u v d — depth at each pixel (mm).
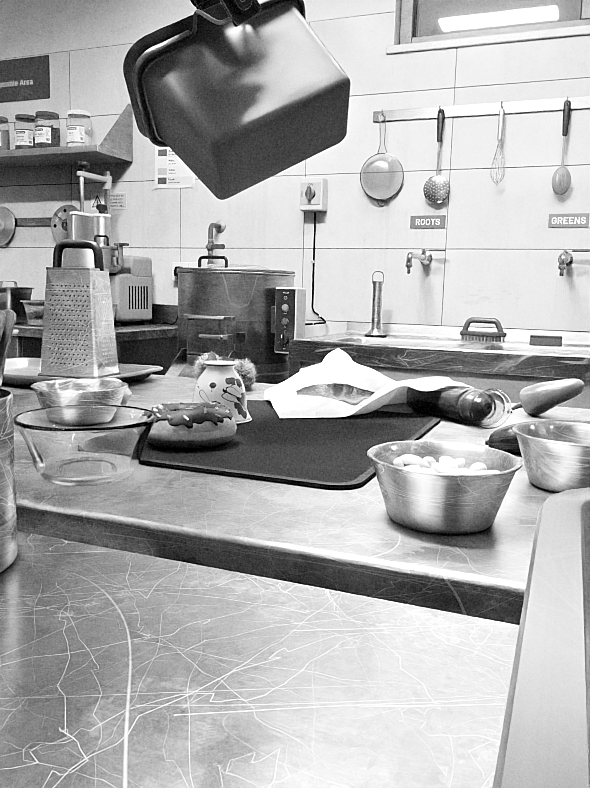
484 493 480
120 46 3225
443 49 2712
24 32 3407
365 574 448
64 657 318
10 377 1150
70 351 1184
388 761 253
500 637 348
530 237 2680
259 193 3063
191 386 1214
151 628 347
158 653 324
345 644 337
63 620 353
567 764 99
